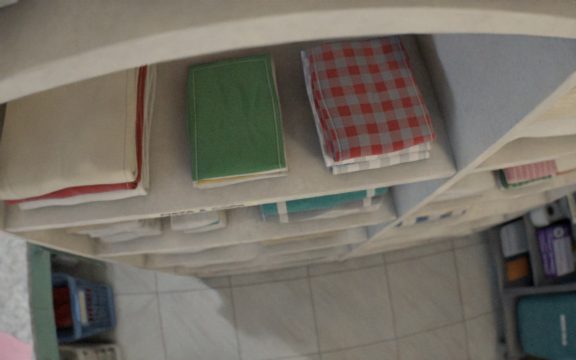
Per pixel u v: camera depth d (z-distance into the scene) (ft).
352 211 2.549
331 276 6.201
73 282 4.666
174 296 6.076
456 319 5.934
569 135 1.716
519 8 0.576
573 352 3.696
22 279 3.272
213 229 2.690
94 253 2.606
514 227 5.431
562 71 0.844
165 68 1.812
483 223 4.935
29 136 1.421
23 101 1.488
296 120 1.721
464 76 1.449
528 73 1.012
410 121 1.489
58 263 5.591
